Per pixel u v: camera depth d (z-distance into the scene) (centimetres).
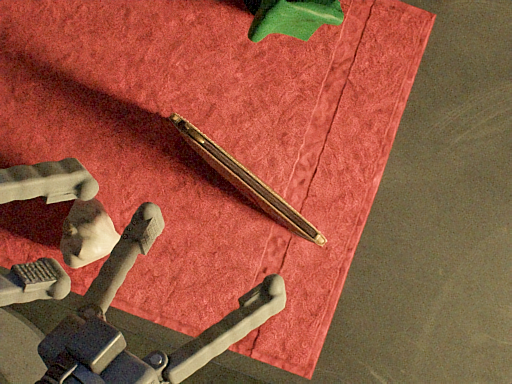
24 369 166.6
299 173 85.9
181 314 85.5
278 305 71.7
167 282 85.6
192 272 85.6
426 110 86.5
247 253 85.7
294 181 85.9
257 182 75.8
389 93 86.2
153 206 78.0
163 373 68.5
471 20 86.8
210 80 86.2
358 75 86.2
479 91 86.6
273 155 86.0
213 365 171.3
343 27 86.4
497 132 86.5
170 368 68.0
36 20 86.4
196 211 85.8
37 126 86.1
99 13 86.5
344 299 85.9
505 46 86.7
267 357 85.4
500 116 86.5
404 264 86.1
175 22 86.4
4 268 86.1
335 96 86.2
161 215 78.9
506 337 85.8
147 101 86.1
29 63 86.3
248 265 85.7
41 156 86.0
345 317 85.9
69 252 81.0
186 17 86.4
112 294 74.9
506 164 86.4
